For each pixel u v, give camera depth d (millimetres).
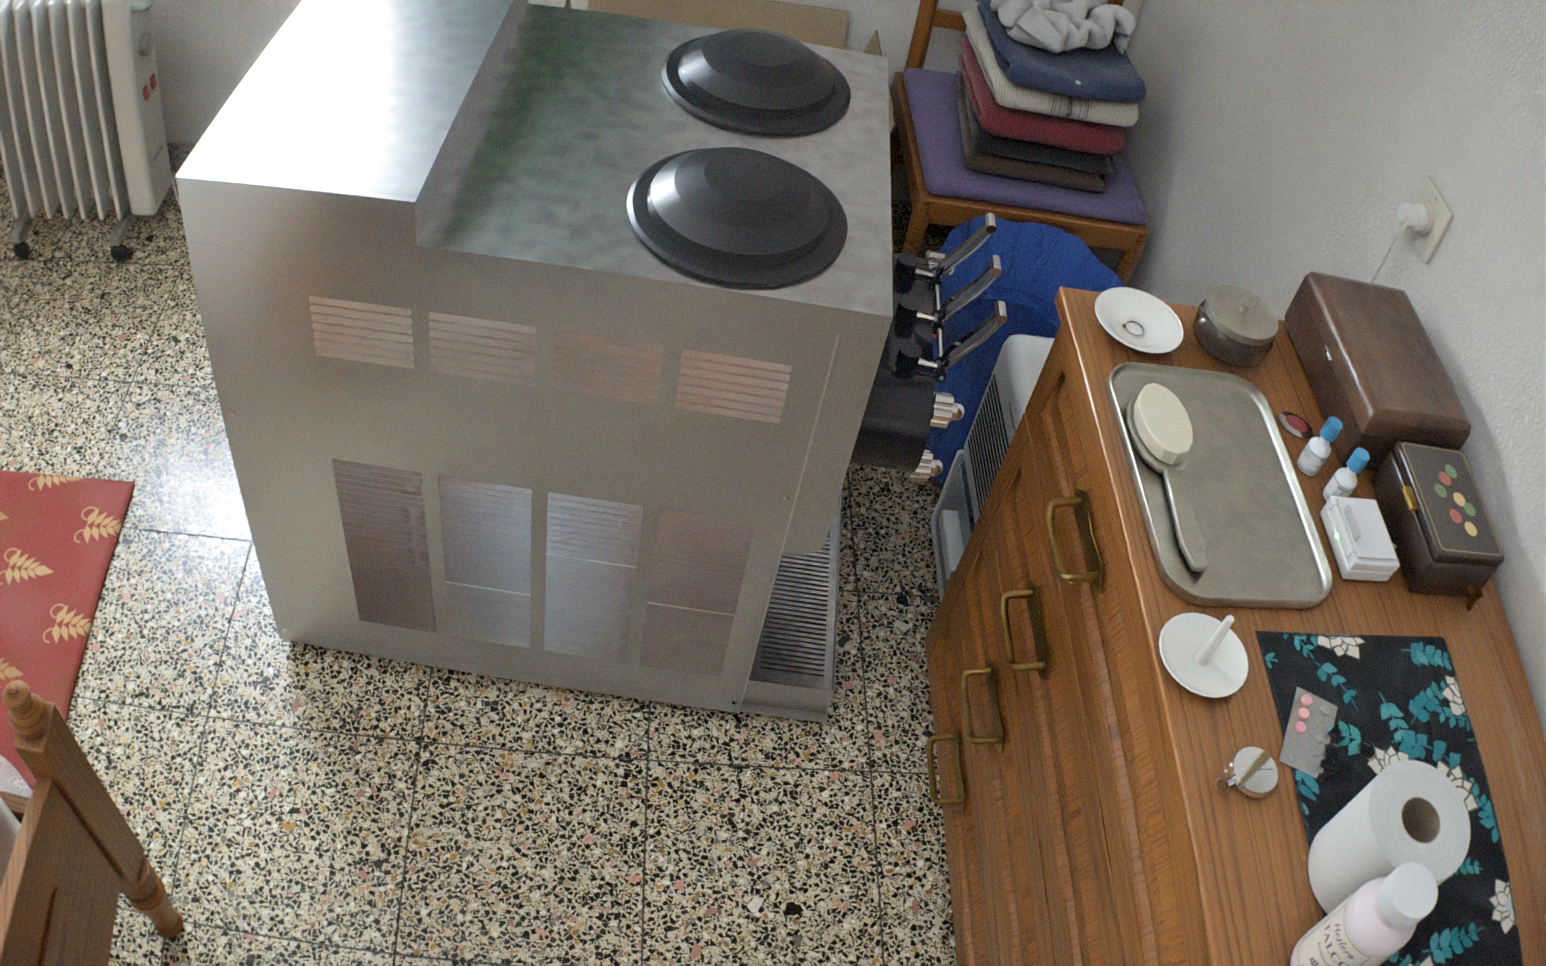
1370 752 999
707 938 1618
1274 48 1744
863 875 1715
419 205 1194
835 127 1464
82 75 2006
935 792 1600
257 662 1775
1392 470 1183
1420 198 1352
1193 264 2032
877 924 1667
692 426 1385
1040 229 2076
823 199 1319
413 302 1271
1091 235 2126
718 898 1660
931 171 2069
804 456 1410
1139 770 1072
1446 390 1221
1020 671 1416
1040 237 2084
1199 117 2020
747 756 1815
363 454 1455
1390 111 1424
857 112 1495
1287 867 915
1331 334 1264
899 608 2035
